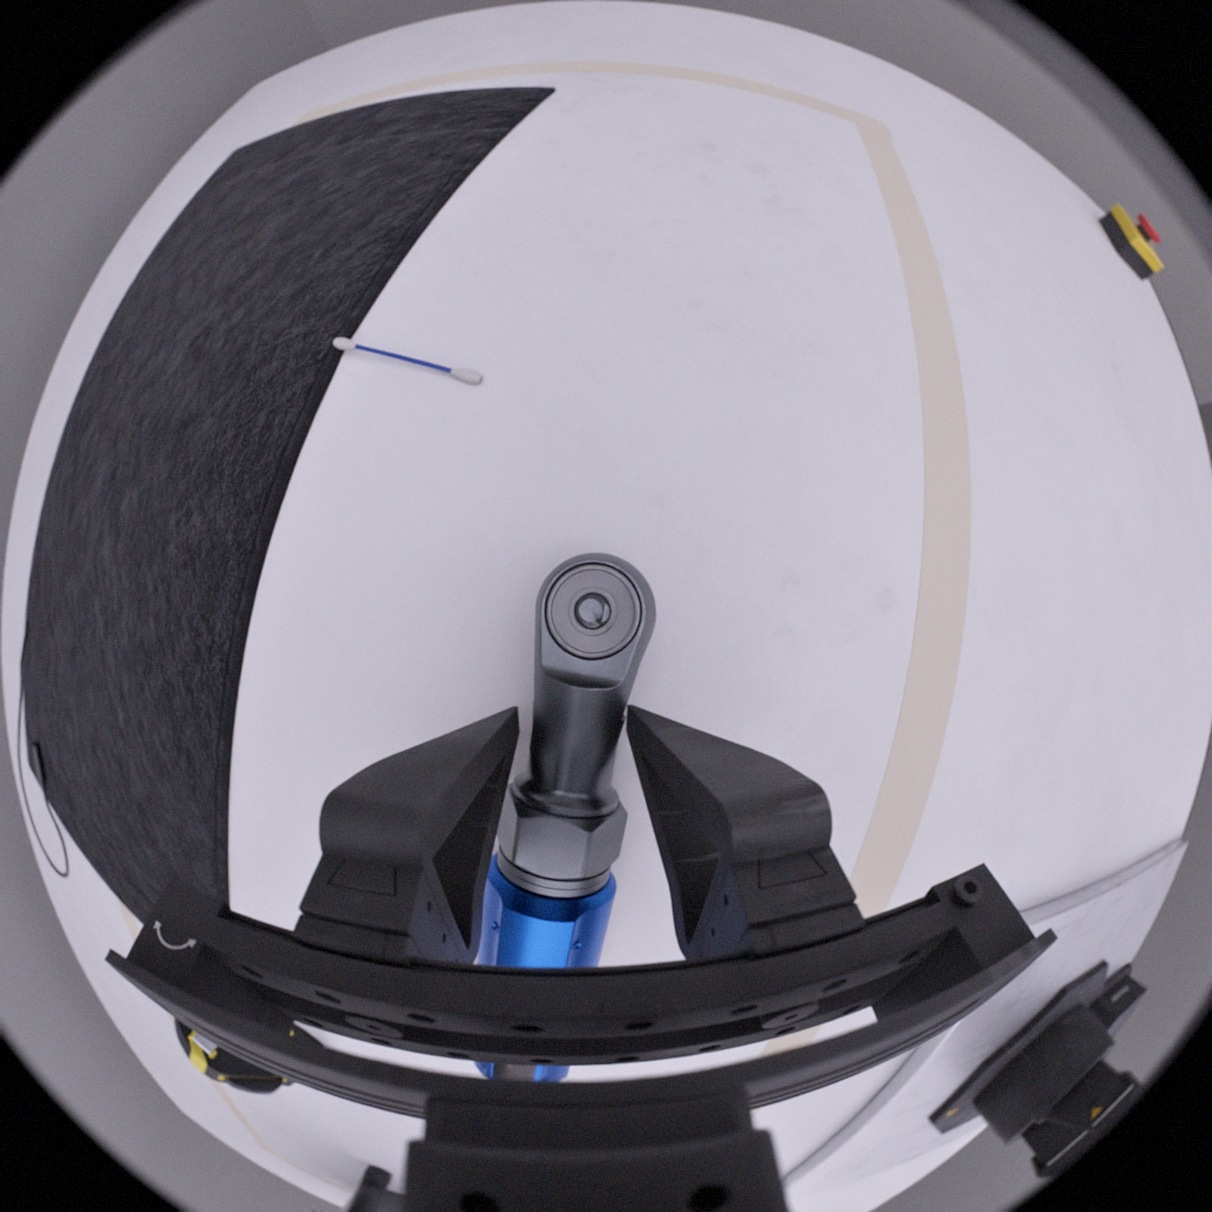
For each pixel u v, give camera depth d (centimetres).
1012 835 14.4
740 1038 5.3
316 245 15.9
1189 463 13.7
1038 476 14.8
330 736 15.6
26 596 17.2
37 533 16.8
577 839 11.4
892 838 14.7
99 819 15.9
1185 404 13.7
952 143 15.2
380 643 15.6
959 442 15.0
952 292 15.1
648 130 15.9
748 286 15.5
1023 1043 10.9
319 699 15.7
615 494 15.5
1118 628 14.3
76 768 16.0
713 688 15.2
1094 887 13.1
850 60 15.8
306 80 18.0
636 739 12.9
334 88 17.4
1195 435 13.6
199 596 15.6
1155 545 14.1
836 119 15.6
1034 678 14.6
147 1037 16.2
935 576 14.9
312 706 15.7
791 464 15.3
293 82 18.1
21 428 19.3
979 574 14.9
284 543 15.9
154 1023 16.1
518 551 15.5
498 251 15.9
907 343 15.2
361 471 15.8
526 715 15.4
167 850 15.5
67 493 16.6
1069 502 14.6
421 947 5.5
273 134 17.0
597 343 15.6
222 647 15.5
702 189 15.7
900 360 15.2
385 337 16.0
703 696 15.2
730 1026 5.5
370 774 7.7
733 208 15.6
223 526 15.6
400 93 16.9
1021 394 14.9
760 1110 14.3
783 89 15.7
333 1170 14.9
